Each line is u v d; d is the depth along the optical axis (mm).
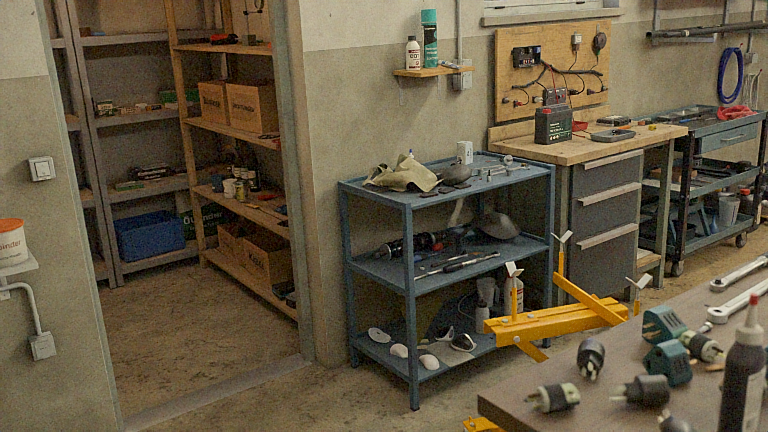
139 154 4296
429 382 2841
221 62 4265
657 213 3744
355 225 2889
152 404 2783
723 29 3845
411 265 2465
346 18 2645
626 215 3257
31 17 2012
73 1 3542
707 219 4202
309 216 2813
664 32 3698
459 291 3356
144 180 4184
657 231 3544
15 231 1952
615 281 3323
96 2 3961
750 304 957
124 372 3046
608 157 3035
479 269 2702
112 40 3697
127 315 3629
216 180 3878
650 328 1301
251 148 3818
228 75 4127
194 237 4420
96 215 4220
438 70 2737
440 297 3286
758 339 959
